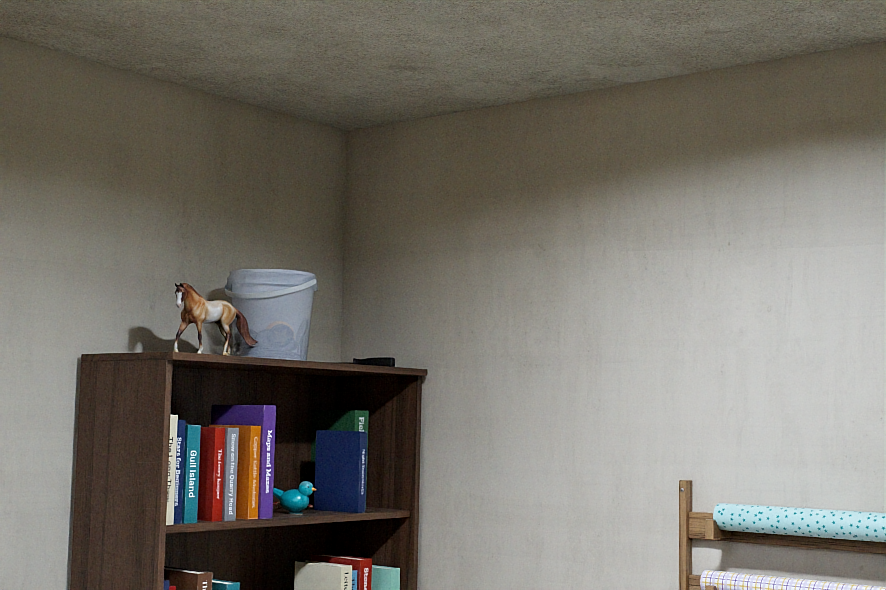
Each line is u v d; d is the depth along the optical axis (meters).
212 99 3.105
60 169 2.761
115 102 2.882
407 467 3.191
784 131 2.689
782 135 2.691
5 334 2.641
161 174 2.974
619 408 2.875
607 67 2.804
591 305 2.944
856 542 2.500
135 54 2.779
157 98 2.975
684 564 2.709
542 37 2.596
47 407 2.710
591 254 2.957
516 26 2.527
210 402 3.031
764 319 2.680
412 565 3.154
